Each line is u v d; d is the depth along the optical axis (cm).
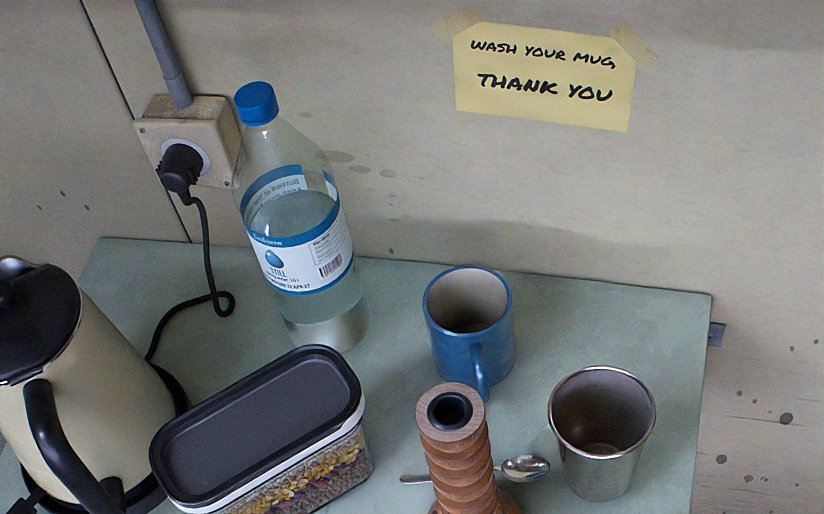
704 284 100.1
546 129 84.4
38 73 84.9
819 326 102.9
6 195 102.3
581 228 95.5
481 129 85.5
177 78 81.4
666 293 101.0
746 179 85.9
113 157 94.9
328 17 76.1
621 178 88.4
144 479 89.4
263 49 80.0
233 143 88.0
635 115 81.3
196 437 81.4
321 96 84.3
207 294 101.6
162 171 84.8
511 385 96.6
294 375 83.8
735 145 82.5
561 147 86.1
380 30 76.8
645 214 92.2
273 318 100.8
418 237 100.5
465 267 91.3
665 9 71.1
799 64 73.5
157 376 90.5
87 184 99.2
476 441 72.3
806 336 104.9
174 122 83.5
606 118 82.0
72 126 91.2
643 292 101.1
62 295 75.4
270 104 72.6
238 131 88.6
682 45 73.9
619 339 98.6
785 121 79.0
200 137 84.5
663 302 100.5
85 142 93.2
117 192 99.9
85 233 107.2
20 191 101.4
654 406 82.2
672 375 96.7
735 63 74.6
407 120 85.8
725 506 143.7
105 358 79.5
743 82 76.1
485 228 97.7
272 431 81.5
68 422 79.0
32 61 83.5
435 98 82.9
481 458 74.8
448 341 89.2
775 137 80.8
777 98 77.0
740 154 83.3
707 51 74.0
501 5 73.0
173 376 95.5
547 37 75.1
